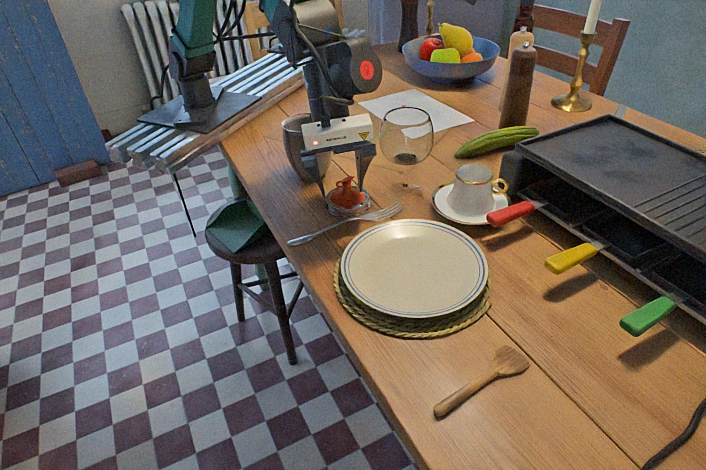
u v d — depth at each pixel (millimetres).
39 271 1824
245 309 1616
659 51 2072
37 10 1981
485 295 582
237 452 1212
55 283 1764
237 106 994
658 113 2176
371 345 536
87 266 1836
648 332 530
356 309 573
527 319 555
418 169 842
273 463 1185
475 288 572
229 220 1265
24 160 2259
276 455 1201
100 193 2272
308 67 629
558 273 560
